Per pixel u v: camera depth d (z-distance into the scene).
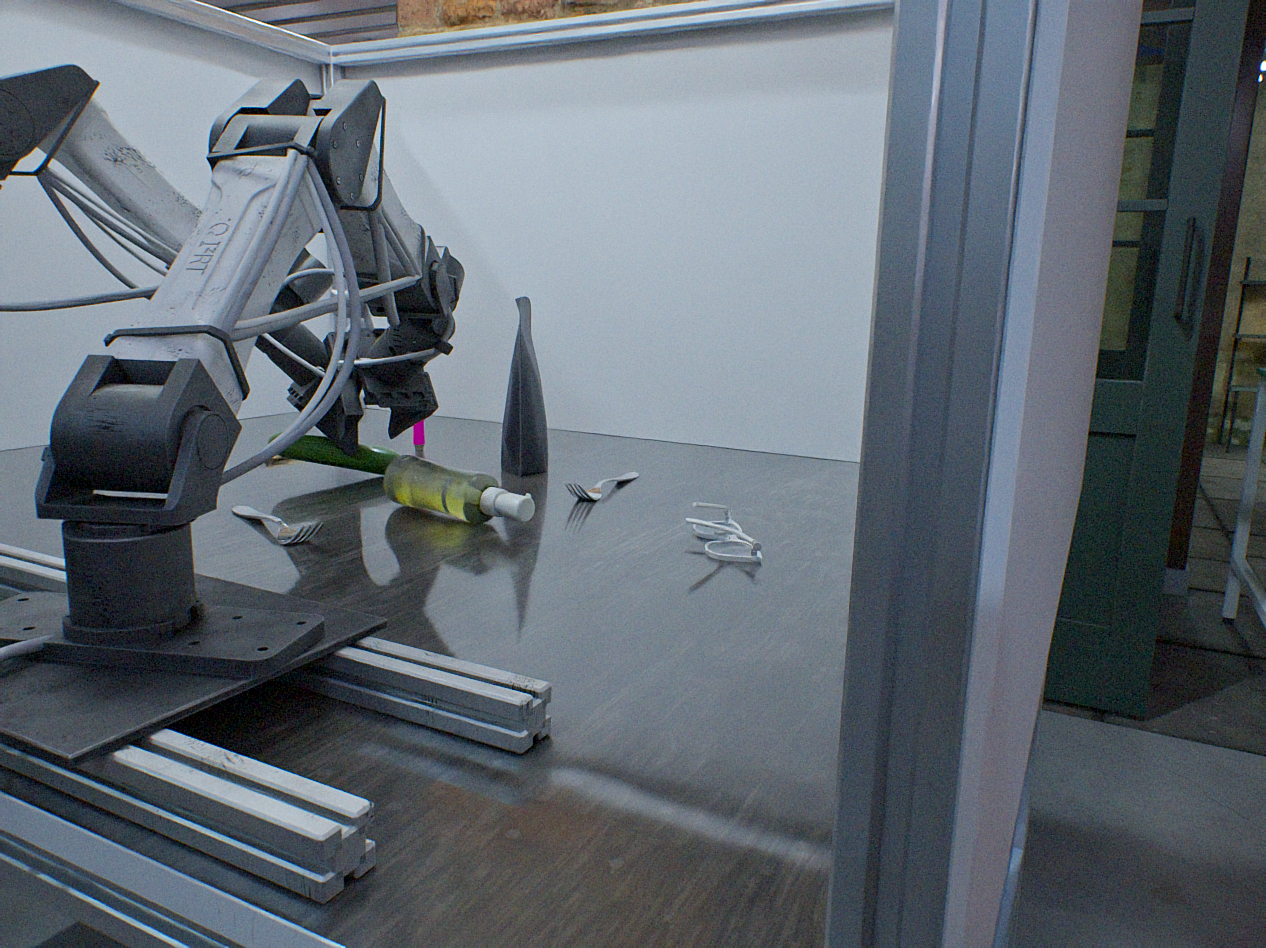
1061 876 1.578
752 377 1.402
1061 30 0.190
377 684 0.527
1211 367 2.974
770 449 1.407
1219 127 1.915
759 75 1.324
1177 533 3.093
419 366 1.010
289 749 0.481
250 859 0.377
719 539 0.886
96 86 0.839
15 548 0.713
